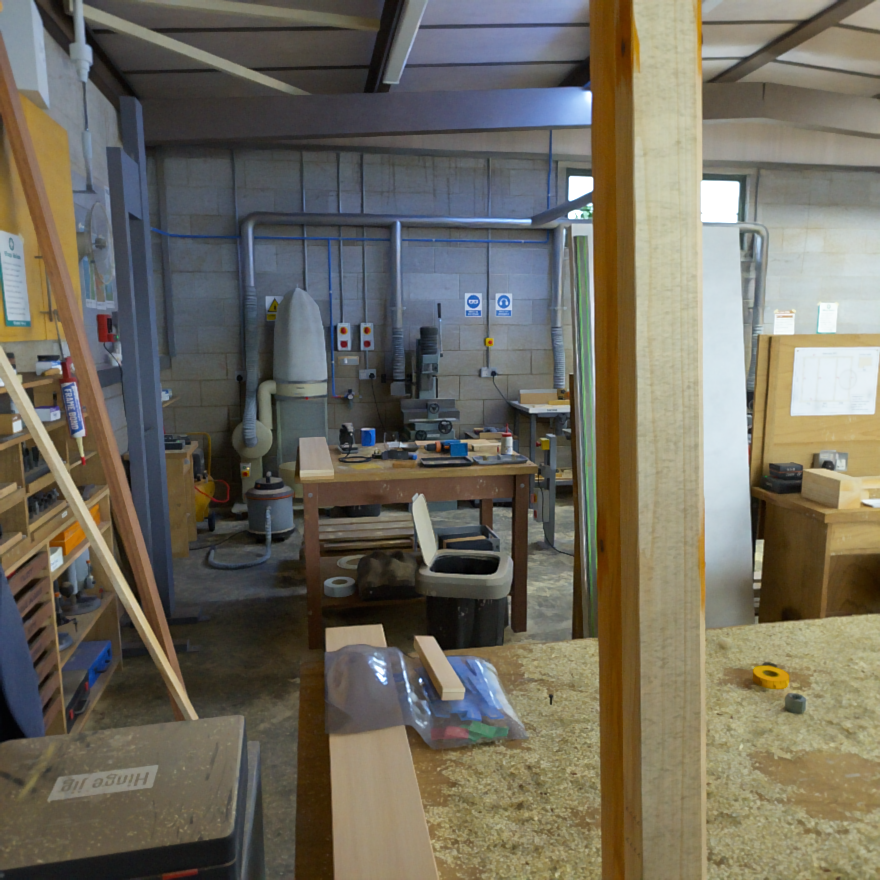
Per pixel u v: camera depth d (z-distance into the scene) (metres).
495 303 6.494
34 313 2.521
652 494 0.637
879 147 6.922
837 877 0.893
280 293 6.150
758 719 1.254
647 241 0.625
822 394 3.219
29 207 2.309
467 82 5.870
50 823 0.833
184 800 0.873
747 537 3.121
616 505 0.691
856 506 2.824
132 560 2.607
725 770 1.111
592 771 1.114
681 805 0.655
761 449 3.211
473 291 6.442
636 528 0.638
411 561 3.762
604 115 0.677
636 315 0.627
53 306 2.708
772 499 3.065
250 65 5.110
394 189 6.184
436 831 0.984
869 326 7.204
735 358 3.126
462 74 5.665
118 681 3.232
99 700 3.068
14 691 1.979
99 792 0.888
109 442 2.521
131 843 0.800
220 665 3.380
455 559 3.182
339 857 0.869
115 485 2.541
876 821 0.997
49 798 0.877
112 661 3.186
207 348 6.115
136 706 3.017
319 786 1.082
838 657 1.487
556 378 6.440
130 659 3.446
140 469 3.346
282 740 2.764
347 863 0.860
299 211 6.074
